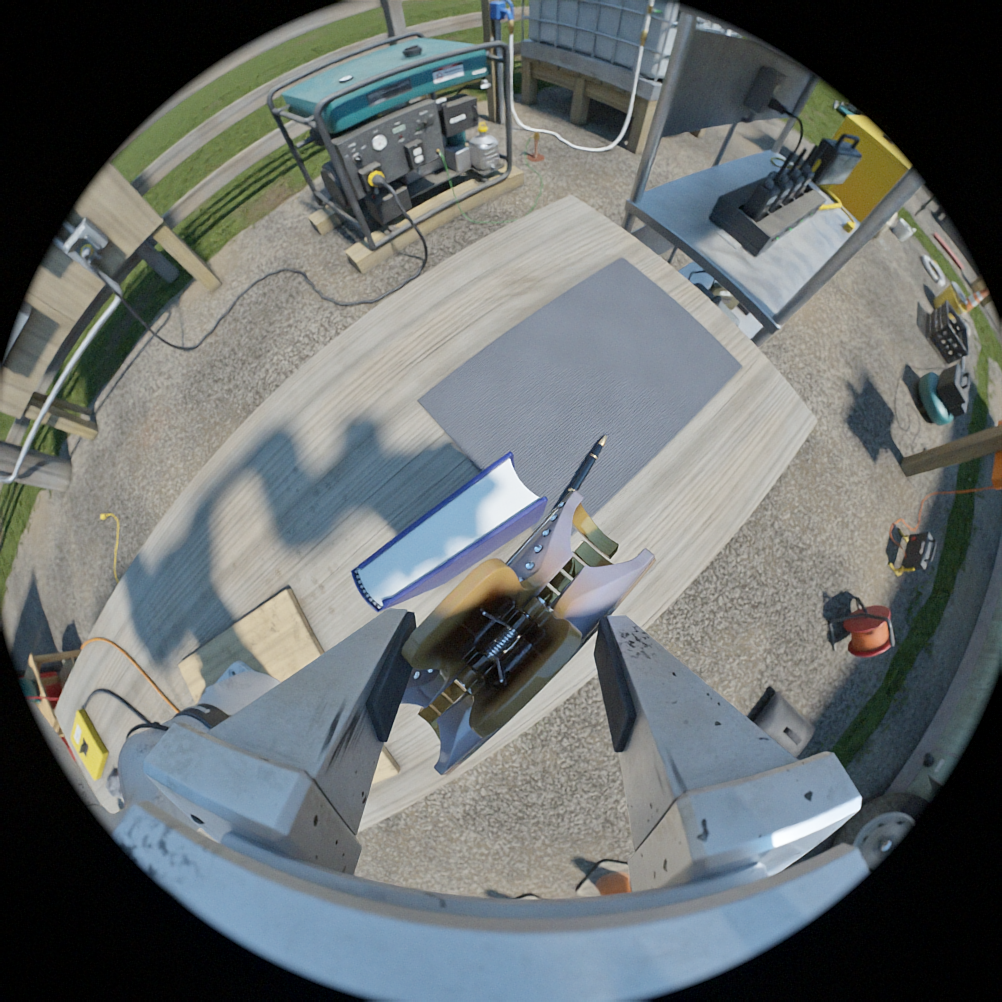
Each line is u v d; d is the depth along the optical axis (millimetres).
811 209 524
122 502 1387
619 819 1117
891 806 812
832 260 351
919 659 1144
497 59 853
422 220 1471
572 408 454
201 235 1719
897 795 830
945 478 1315
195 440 1427
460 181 1666
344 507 442
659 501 436
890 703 1108
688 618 1260
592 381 460
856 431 1373
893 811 780
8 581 1303
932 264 1646
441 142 1132
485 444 448
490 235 512
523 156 1709
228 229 1711
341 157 937
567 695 399
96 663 399
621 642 76
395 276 1538
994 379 1459
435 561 224
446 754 81
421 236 1333
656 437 446
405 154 1094
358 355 478
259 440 461
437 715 105
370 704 59
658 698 57
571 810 1134
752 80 344
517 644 83
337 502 443
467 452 447
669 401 454
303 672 61
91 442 1467
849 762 1080
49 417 1063
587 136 1763
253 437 462
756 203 475
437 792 1158
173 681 400
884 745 1070
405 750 389
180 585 427
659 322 475
